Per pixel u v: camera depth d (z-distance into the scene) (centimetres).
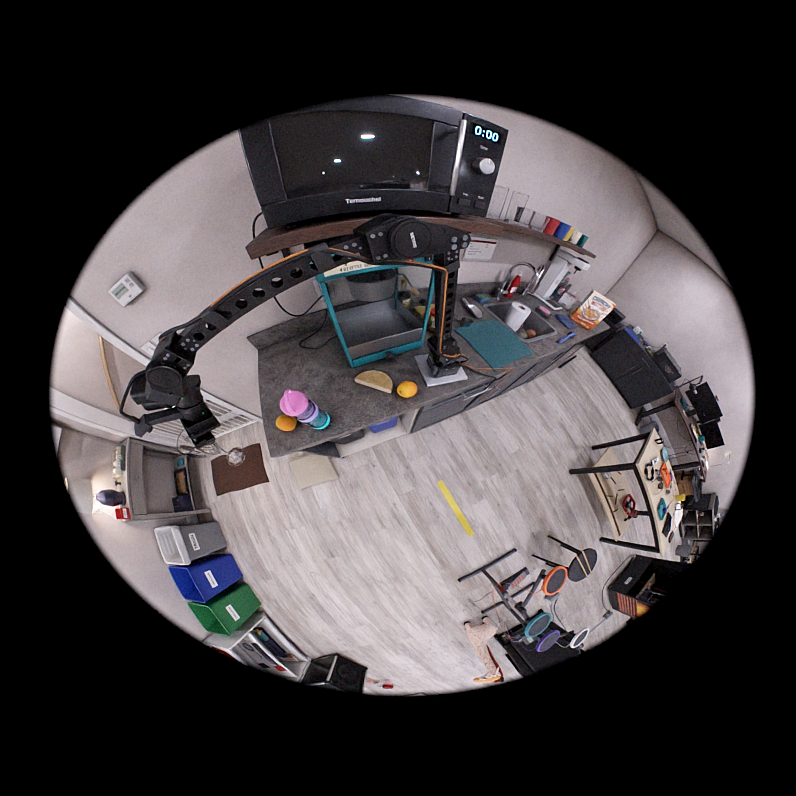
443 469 134.1
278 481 122.4
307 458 131.8
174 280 26.6
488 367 71.3
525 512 114.3
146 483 60.3
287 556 91.0
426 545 104.2
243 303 17.9
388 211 29.1
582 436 146.4
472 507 119.0
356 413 60.2
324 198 15.5
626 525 75.6
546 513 112.0
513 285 91.4
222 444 131.9
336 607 69.4
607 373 189.3
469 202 21.5
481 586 82.2
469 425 152.1
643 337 138.7
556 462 134.6
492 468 134.2
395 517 115.2
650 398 128.4
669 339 100.1
